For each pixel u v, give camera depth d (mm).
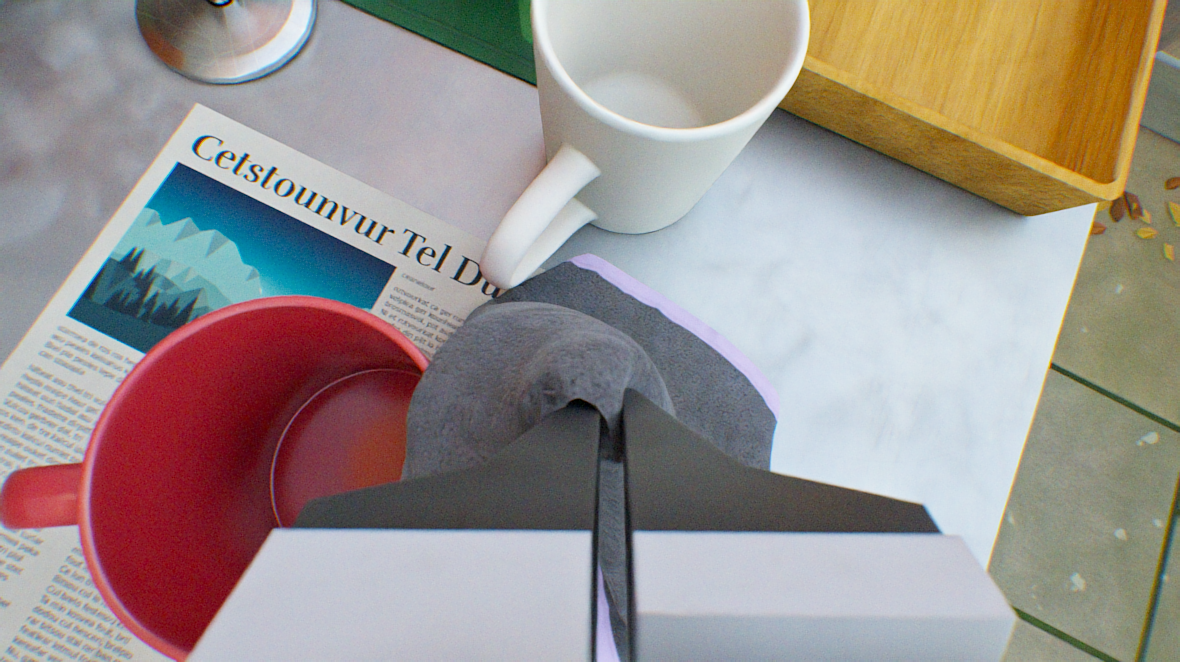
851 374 257
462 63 275
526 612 63
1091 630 1090
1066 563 1113
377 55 272
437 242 254
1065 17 302
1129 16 276
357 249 251
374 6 275
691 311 257
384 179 259
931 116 243
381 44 273
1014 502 1131
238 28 259
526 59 276
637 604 64
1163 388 1209
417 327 246
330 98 265
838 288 266
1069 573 1110
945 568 67
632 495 83
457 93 271
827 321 262
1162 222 1296
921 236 275
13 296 235
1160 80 1240
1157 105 1288
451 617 63
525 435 106
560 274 250
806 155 279
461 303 249
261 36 260
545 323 146
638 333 251
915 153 268
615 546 183
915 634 63
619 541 181
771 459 246
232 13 260
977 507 249
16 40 259
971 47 293
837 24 290
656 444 101
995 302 271
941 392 259
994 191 270
